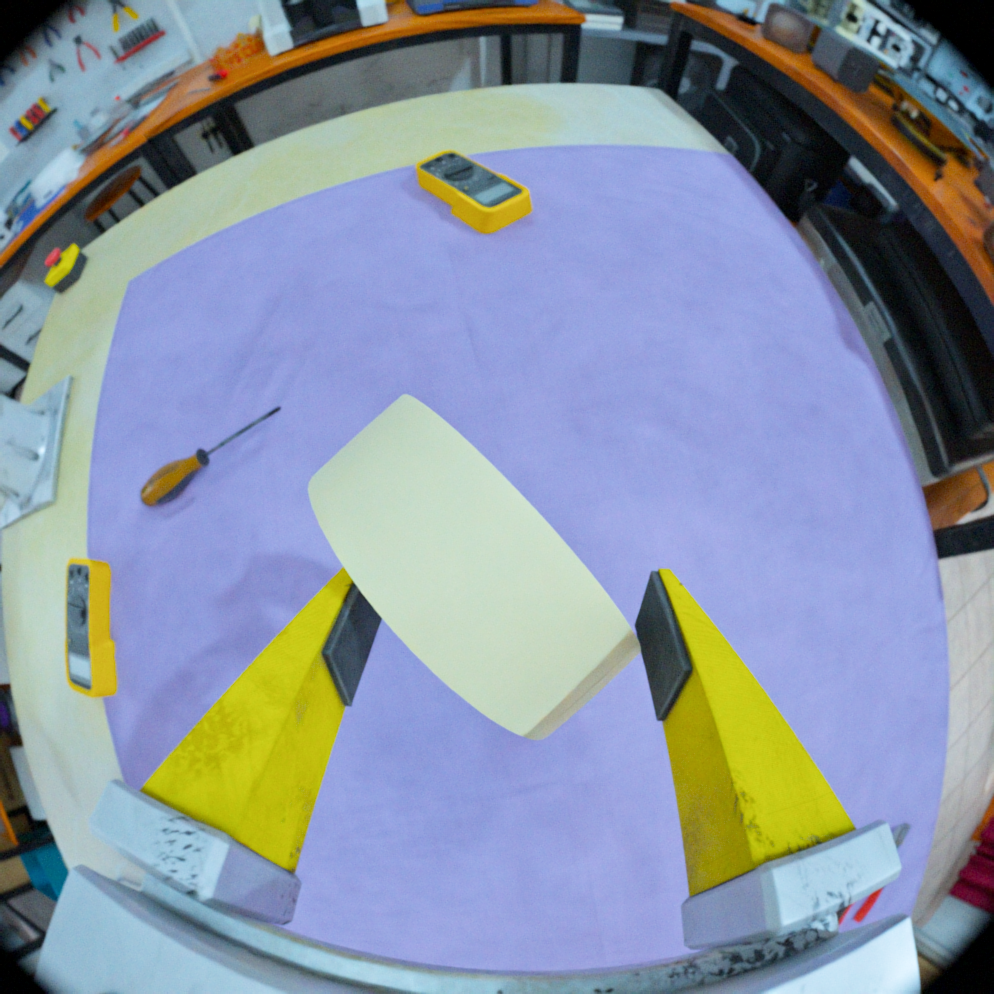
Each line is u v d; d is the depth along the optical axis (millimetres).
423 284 389
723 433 341
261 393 372
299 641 78
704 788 57
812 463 331
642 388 353
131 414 381
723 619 307
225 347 389
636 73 1067
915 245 347
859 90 249
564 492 337
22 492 348
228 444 362
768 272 382
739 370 354
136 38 420
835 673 287
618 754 289
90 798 280
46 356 432
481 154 441
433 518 84
